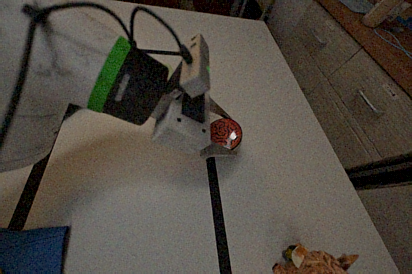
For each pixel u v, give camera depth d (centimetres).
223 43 60.5
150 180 32.1
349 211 36.6
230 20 70.2
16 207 26.3
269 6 136.8
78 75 14.9
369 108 53.8
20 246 22.7
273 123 45.4
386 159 52.3
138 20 57.8
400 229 41.2
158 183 32.1
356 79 57.1
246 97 48.6
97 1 58.9
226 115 34.3
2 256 22.1
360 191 49.7
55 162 30.5
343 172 41.5
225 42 61.0
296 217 33.7
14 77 13.8
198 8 172.2
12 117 10.0
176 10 66.0
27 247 22.9
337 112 64.1
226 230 30.2
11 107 10.1
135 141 35.5
